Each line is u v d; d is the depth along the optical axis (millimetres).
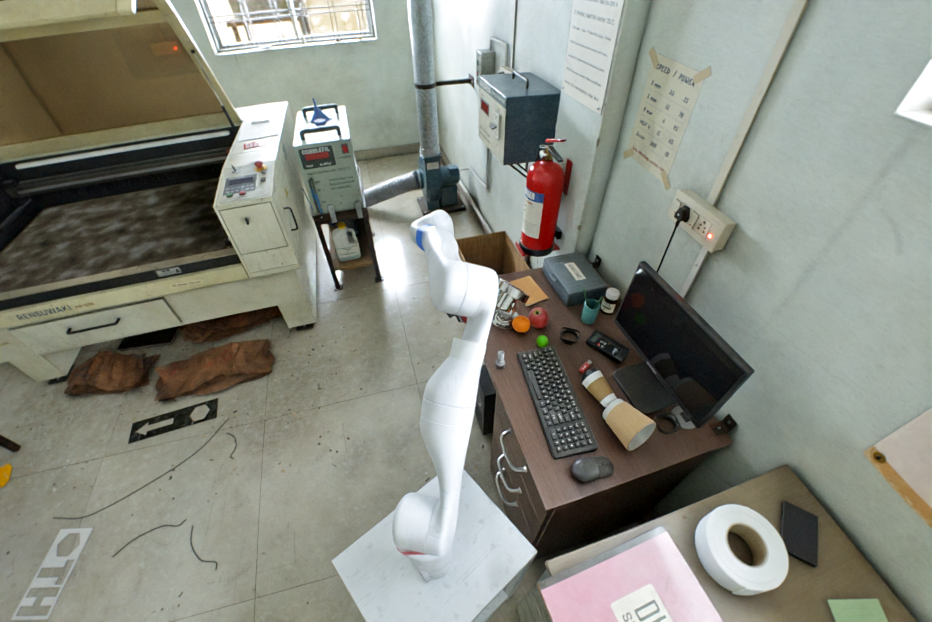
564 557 738
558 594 679
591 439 1005
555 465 982
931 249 554
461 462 644
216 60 3052
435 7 3044
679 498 1327
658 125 1063
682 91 954
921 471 612
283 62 3214
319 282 2631
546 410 1073
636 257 1302
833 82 631
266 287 1971
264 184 1630
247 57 3107
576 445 996
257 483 1670
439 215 890
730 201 897
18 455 1729
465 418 635
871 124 593
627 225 1311
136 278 1657
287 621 1318
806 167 710
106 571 1405
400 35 3336
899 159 568
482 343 647
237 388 2023
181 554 1459
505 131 1533
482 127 1782
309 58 3254
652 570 703
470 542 893
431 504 650
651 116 1081
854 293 676
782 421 877
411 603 805
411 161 3985
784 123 730
